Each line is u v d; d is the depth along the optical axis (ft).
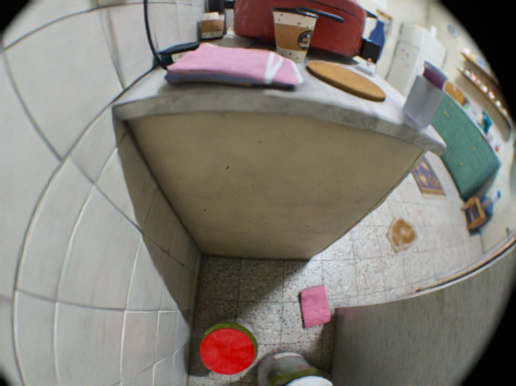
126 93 0.665
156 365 0.977
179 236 1.702
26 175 0.271
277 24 0.646
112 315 0.657
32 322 0.208
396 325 0.946
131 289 0.867
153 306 1.111
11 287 0.174
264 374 1.434
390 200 3.196
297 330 2.109
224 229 1.830
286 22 0.600
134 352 0.756
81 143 0.495
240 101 0.610
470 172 2.411
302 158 0.918
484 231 1.885
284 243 2.073
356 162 0.876
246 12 0.865
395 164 0.815
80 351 0.370
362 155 0.822
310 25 0.588
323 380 0.960
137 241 0.967
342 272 2.514
